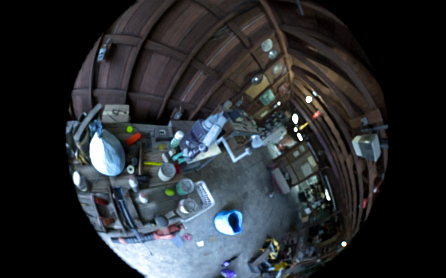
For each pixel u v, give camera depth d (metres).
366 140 0.272
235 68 1.341
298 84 2.081
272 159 4.967
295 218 2.904
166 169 0.571
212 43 0.845
